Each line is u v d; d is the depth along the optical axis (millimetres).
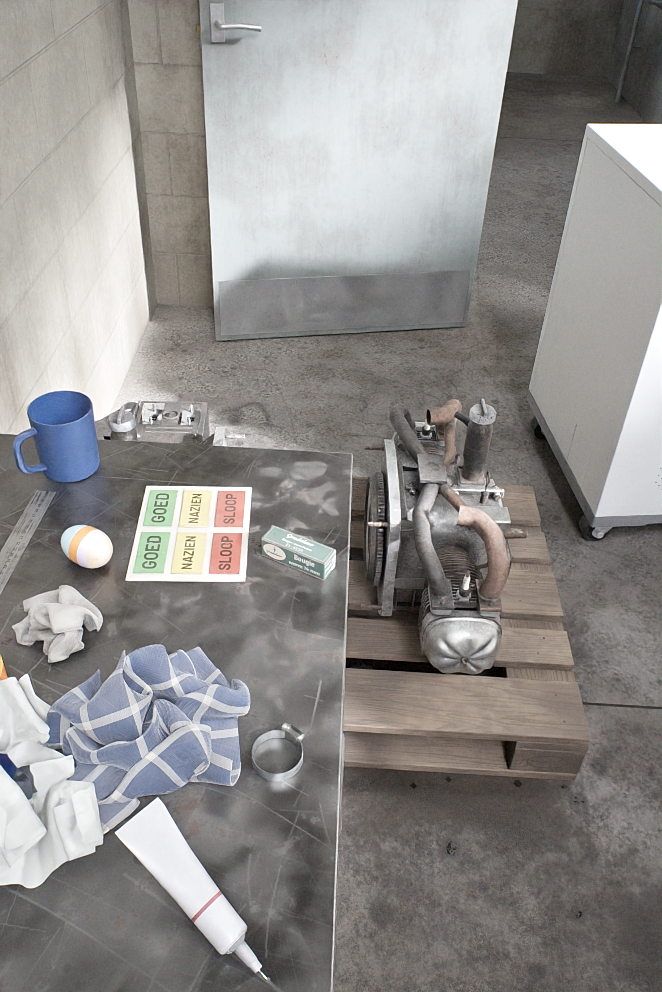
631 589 2194
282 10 2461
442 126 2754
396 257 3017
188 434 1964
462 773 1758
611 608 2140
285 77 2577
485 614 1590
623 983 1455
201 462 1135
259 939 664
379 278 3056
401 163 2807
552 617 1923
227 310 3029
